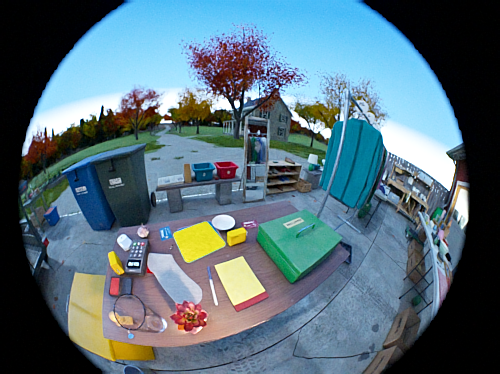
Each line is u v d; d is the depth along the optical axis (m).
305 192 2.888
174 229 0.547
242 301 0.304
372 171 0.619
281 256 0.407
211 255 0.457
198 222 0.614
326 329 0.544
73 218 0.999
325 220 1.957
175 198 1.729
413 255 0.692
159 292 0.282
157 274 0.334
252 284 0.359
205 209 1.988
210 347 0.471
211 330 0.217
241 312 0.278
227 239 0.516
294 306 0.809
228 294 0.322
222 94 9.787
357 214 2.172
